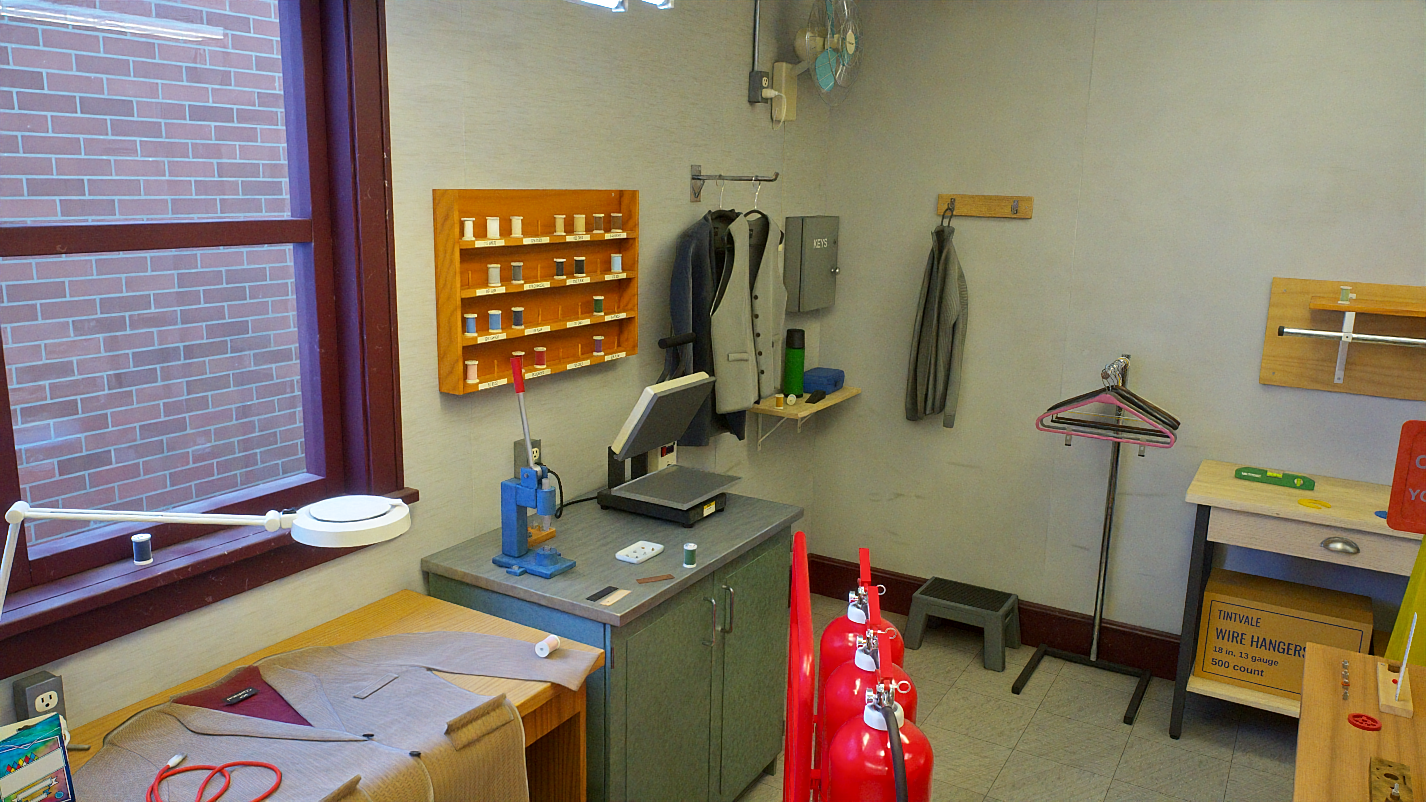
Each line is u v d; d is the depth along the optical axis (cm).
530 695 199.2
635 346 307.6
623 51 296.0
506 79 256.9
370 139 222.1
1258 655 332.7
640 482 289.1
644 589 236.1
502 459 273.5
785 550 298.2
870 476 434.4
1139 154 361.0
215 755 175.5
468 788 182.4
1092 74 364.5
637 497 277.2
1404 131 321.3
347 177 221.1
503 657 213.7
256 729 183.4
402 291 236.8
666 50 314.2
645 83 307.1
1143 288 367.5
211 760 174.0
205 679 202.3
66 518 161.4
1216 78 345.1
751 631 285.0
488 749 186.1
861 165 413.7
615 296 305.6
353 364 230.0
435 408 250.3
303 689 197.8
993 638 386.5
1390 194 325.9
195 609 200.4
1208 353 360.2
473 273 253.9
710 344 334.8
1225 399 359.9
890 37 399.1
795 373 399.2
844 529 444.9
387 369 234.2
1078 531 393.6
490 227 252.1
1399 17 317.2
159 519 166.2
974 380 404.6
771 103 374.6
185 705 190.8
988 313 397.4
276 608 218.1
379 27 220.0
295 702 193.3
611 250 301.1
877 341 422.7
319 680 201.0
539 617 235.8
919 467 422.5
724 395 324.6
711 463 370.1
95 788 165.6
